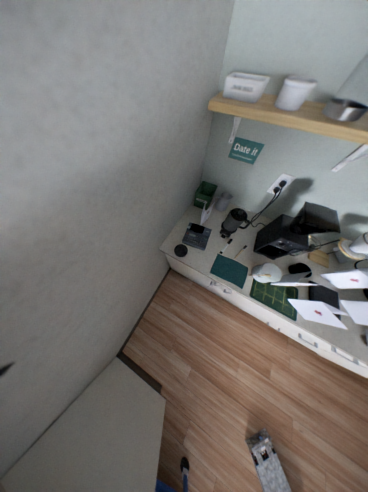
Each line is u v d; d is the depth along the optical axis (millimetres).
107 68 158
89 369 609
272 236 549
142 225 419
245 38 344
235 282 593
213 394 990
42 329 253
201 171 750
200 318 1239
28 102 119
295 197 615
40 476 395
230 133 536
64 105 140
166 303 1298
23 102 116
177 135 359
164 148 334
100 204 239
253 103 353
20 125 121
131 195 304
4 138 116
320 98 362
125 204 300
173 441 877
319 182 520
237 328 1203
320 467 836
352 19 267
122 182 261
